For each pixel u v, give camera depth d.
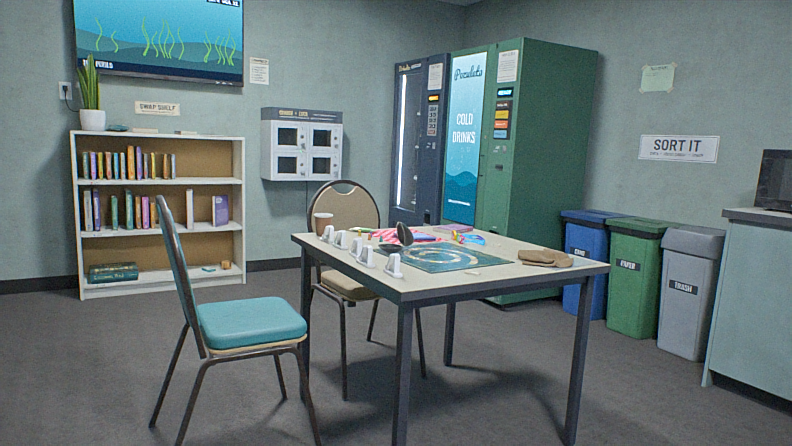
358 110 4.542
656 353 2.962
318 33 4.240
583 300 1.887
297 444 1.934
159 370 2.477
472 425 2.118
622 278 3.204
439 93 4.015
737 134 2.908
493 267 1.736
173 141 3.816
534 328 3.278
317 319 3.264
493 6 4.572
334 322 3.224
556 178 3.593
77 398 2.189
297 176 4.069
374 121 4.640
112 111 3.598
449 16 4.844
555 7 3.977
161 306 3.373
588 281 1.865
